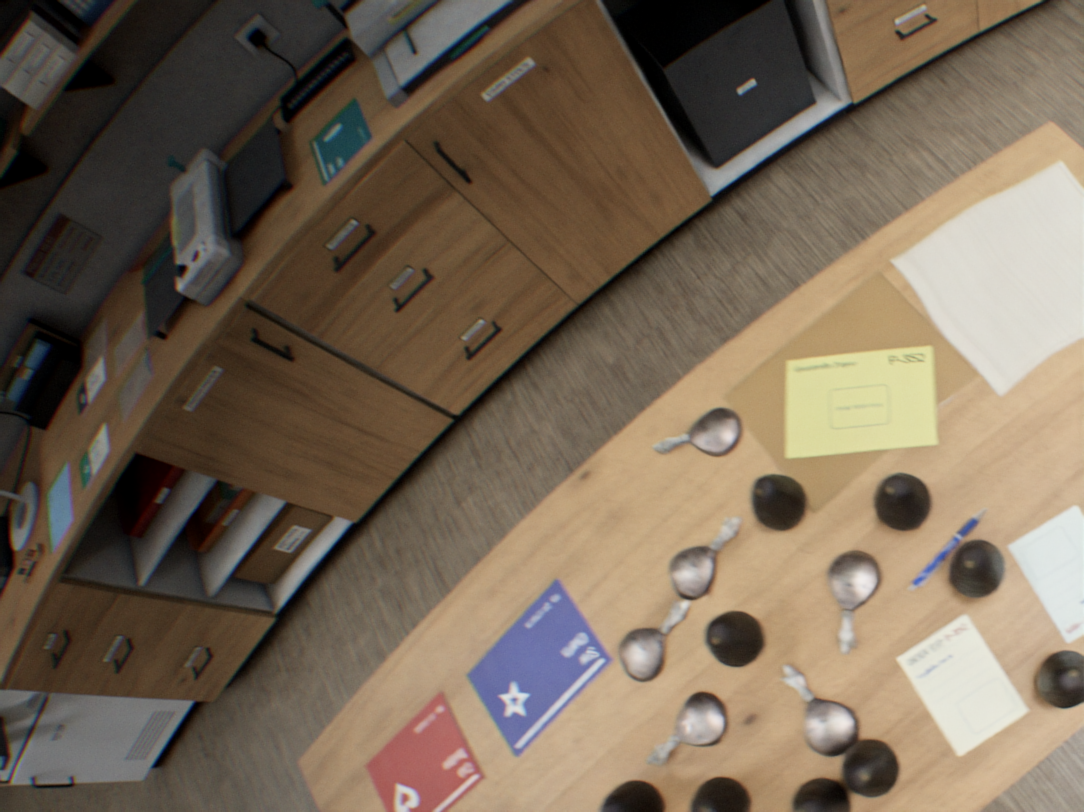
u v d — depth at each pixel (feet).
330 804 2.820
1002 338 3.172
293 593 5.873
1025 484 3.066
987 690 2.926
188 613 4.551
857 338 3.180
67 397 3.294
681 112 5.724
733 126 5.967
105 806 5.503
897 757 2.767
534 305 5.696
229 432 3.936
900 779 2.872
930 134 6.721
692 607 2.987
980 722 2.905
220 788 5.613
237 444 4.068
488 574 3.015
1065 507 3.049
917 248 3.251
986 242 3.253
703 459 3.094
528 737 2.884
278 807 5.601
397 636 5.916
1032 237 3.256
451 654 2.953
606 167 5.103
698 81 5.270
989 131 6.722
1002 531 3.034
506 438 6.232
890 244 3.260
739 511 3.054
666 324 6.396
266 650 5.885
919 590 2.996
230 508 4.888
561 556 3.027
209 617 4.812
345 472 5.257
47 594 3.054
